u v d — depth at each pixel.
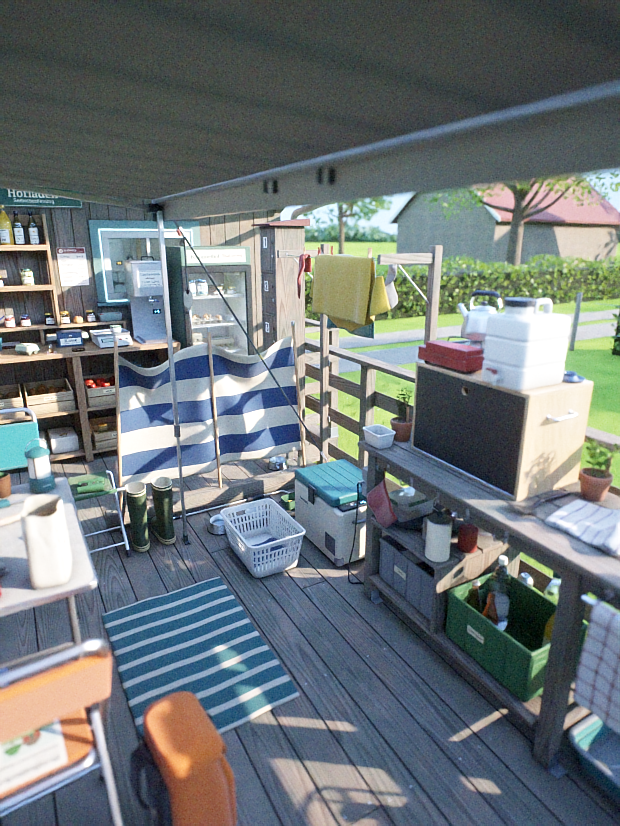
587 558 1.585
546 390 1.858
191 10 0.544
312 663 2.282
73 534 1.946
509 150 0.869
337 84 0.739
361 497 2.956
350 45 0.605
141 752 1.494
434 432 2.262
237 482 3.696
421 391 2.296
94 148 1.355
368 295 2.572
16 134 1.245
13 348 4.220
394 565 2.476
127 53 0.671
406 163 1.085
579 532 1.715
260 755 1.876
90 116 1.012
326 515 2.940
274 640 2.412
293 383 3.737
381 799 1.728
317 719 2.016
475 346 2.217
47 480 2.261
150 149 1.316
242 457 3.707
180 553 3.079
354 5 0.511
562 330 1.857
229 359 3.432
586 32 0.534
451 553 2.248
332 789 1.760
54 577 1.641
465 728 1.978
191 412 3.431
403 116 0.876
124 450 3.271
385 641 2.409
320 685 2.169
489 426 1.988
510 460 1.925
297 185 1.476
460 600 2.104
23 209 4.183
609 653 1.453
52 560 1.624
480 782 1.782
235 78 0.740
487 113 0.829
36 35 0.631
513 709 1.888
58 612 2.594
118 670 2.239
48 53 0.687
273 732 1.963
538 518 1.819
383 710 2.053
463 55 0.612
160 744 1.414
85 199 2.291
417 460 2.286
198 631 2.464
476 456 2.069
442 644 2.186
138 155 1.413
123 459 3.279
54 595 1.621
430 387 2.242
